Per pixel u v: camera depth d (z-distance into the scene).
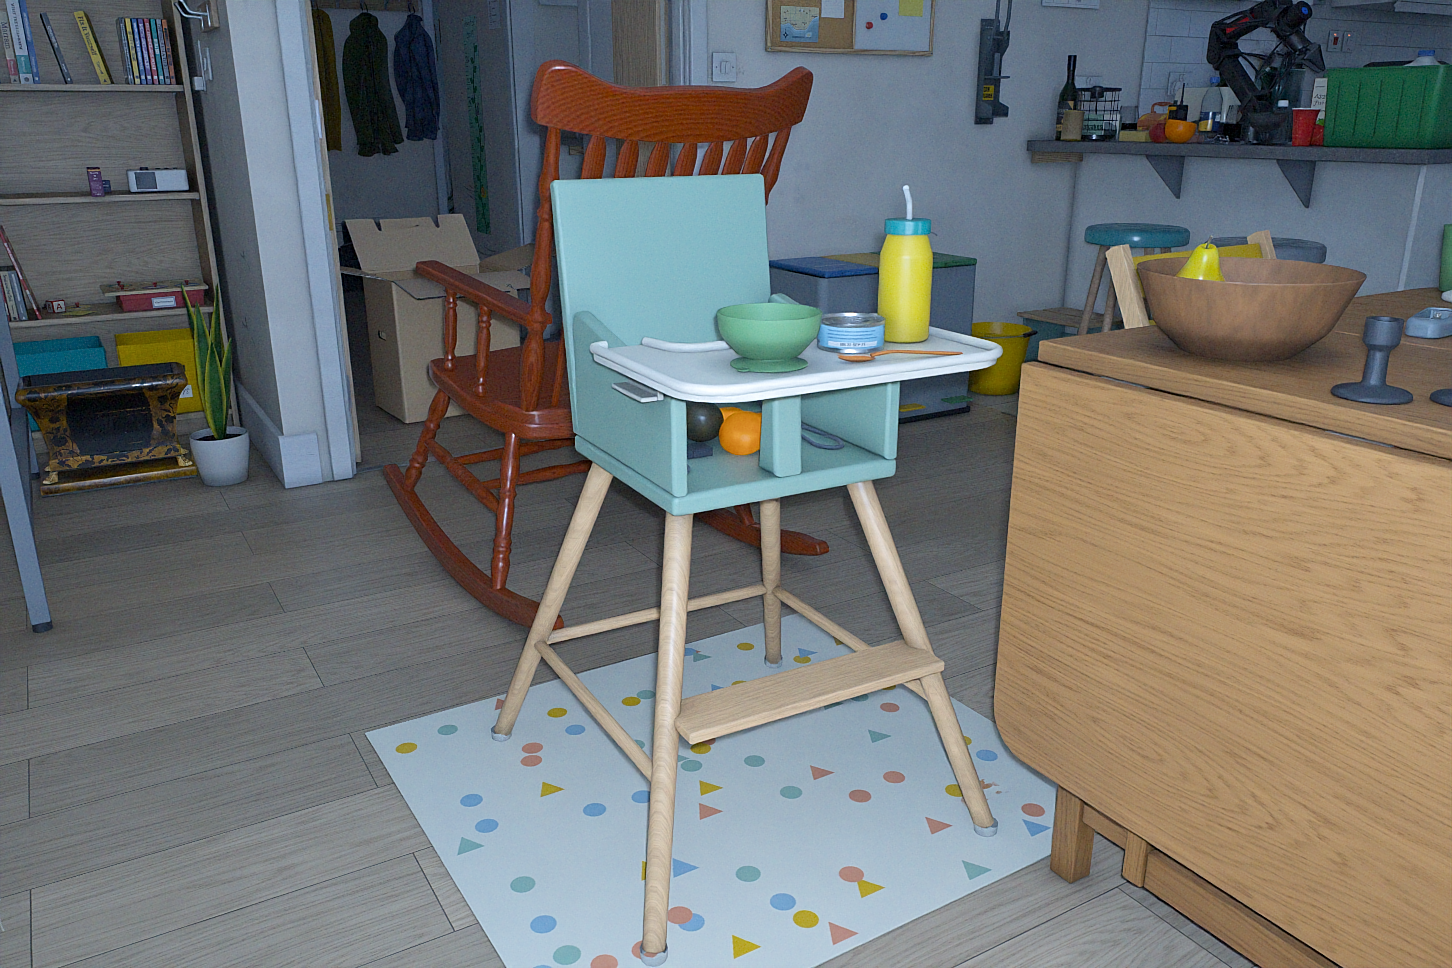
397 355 3.793
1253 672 1.139
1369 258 3.520
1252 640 1.134
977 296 4.367
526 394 2.327
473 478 2.509
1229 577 1.145
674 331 1.687
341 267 3.809
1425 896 1.022
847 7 3.704
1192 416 1.151
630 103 1.960
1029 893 1.528
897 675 1.522
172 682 2.106
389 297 3.750
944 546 2.752
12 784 1.786
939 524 2.900
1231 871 1.204
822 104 3.772
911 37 3.865
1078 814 1.510
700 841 1.635
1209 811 1.216
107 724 1.961
